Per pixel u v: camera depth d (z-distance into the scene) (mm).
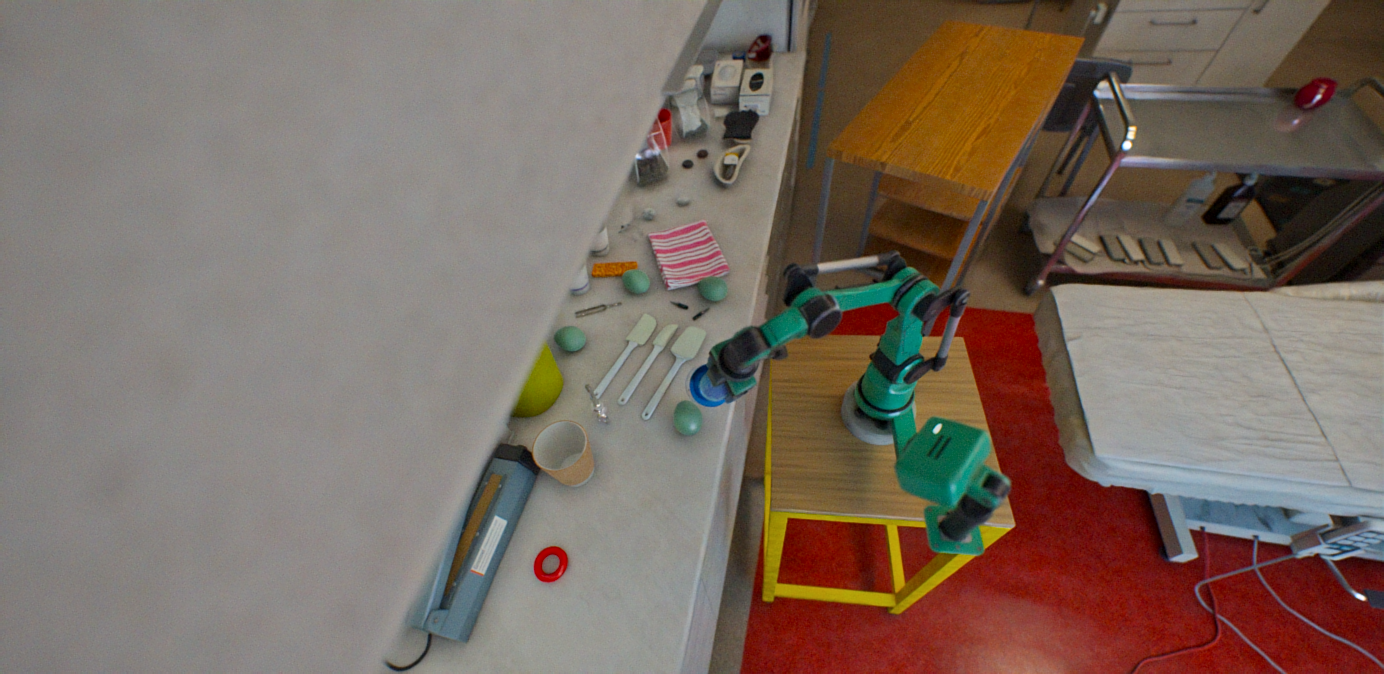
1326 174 1655
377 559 191
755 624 1677
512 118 240
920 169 1462
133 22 107
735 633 1668
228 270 130
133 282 112
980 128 1553
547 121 270
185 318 123
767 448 1671
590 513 933
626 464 985
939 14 4285
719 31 1968
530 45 247
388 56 169
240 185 131
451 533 788
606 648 797
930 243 2297
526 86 248
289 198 143
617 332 1194
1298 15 2647
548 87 267
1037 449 1930
